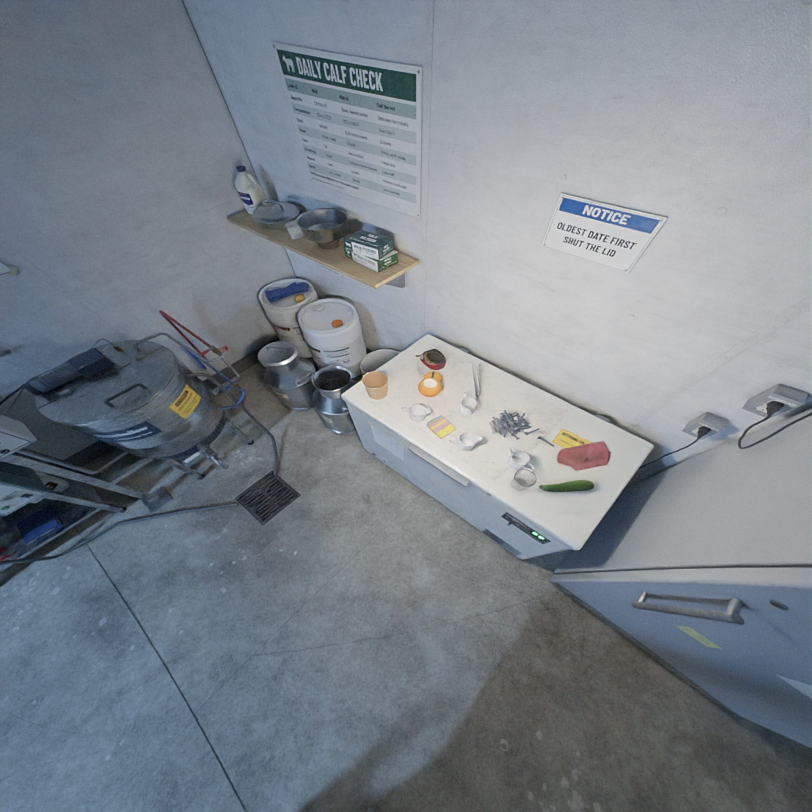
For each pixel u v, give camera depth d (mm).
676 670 1535
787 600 706
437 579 1957
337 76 1269
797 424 1042
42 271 1674
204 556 2080
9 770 1633
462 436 1512
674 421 1463
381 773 1548
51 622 1930
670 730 1599
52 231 1614
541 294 1405
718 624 967
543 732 1598
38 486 1767
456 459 1500
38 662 1835
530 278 1381
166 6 1473
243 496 2361
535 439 1541
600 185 1006
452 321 1902
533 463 1474
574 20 830
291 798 1526
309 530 2146
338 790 1529
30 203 1523
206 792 1550
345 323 2257
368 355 2456
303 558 2051
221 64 1593
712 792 1508
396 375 1794
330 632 1831
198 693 1721
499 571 1969
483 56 971
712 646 1101
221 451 2504
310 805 1513
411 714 1641
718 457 1275
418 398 1701
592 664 1722
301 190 1872
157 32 1491
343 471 2375
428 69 1072
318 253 1762
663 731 1597
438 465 1500
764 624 824
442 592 1918
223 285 2333
